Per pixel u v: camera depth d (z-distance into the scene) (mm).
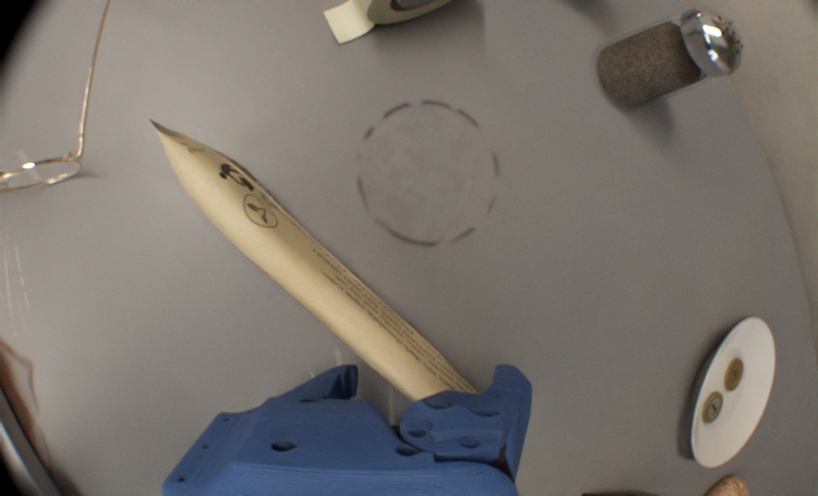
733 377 246
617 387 224
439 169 188
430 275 189
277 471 59
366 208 180
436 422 76
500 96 194
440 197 189
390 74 179
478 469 61
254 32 160
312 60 169
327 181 175
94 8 132
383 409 187
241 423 85
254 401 171
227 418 88
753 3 540
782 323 282
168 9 146
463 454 68
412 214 186
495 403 87
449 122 188
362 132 177
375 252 182
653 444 238
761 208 260
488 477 61
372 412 80
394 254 185
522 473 210
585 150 208
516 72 195
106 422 150
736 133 248
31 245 134
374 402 186
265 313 171
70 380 143
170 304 159
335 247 178
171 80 151
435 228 189
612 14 211
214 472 63
